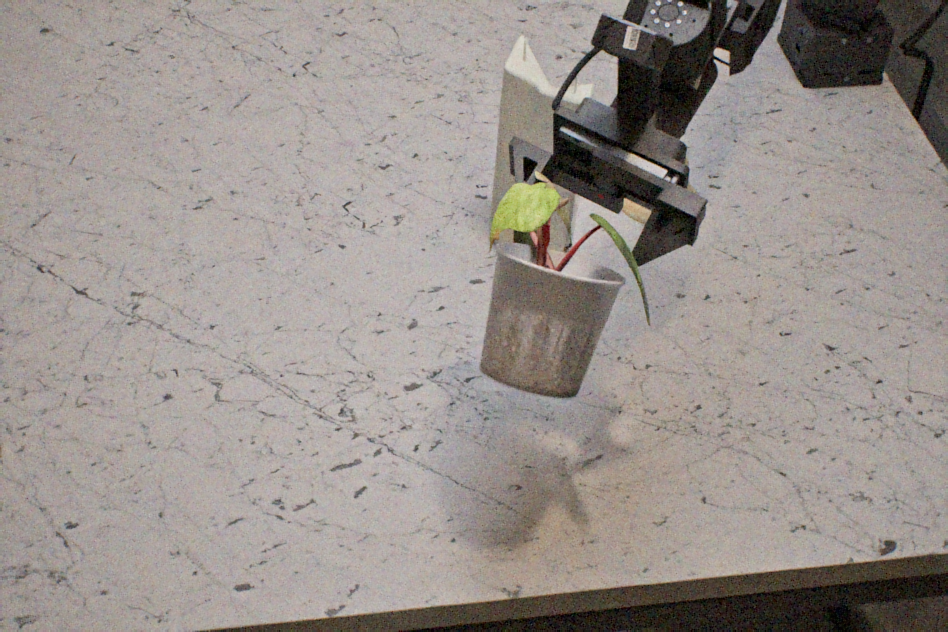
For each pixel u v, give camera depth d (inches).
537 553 46.79
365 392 51.23
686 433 50.83
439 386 51.66
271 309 53.85
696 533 47.76
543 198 42.24
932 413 52.25
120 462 48.33
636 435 50.61
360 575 45.76
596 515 48.03
